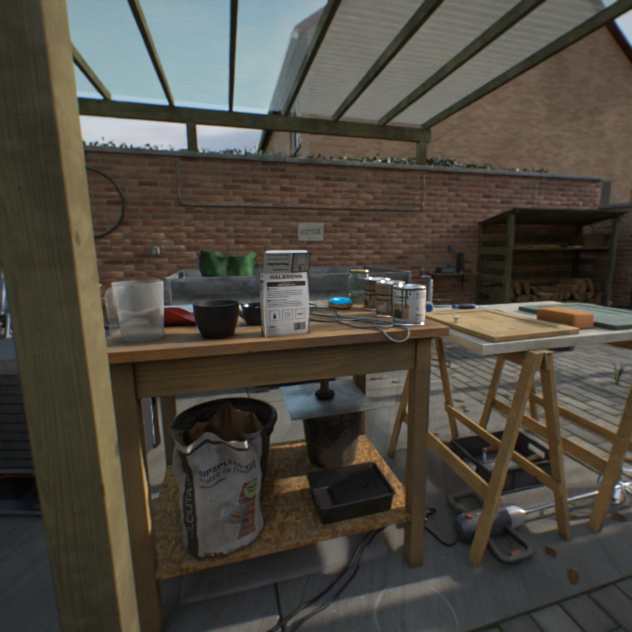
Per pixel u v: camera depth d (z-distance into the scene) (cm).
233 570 120.7
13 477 156.7
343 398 149.4
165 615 109.0
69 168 57.7
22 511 146.2
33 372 59.0
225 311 94.7
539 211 436.0
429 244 468.6
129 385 89.6
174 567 102.0
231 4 217.5
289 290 97.8
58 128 54.9
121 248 372.3
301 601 113.0
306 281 99.3
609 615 108.6
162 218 378.2
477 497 151.1
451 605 111.4
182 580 120.4
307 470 145.9
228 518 103.6
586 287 488.6
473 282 496.3
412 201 452.6
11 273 56.1
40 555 130.6
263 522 114.4
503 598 113.5
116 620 69.6
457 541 132.2
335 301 139.6
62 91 56.7
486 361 347.3
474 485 133.5
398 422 186.8
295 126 405.8
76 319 59.5
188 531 103.4
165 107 368.3
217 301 104.3
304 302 100.0
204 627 105.4
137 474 93.6
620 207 506.8
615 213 469.7
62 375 60.3
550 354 117.9
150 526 97.9
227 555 105.9
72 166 58.9
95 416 62.8
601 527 139.0
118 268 374.3
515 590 116.1
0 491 154.0
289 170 405.5
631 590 115.9
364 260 447.6
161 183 372.7
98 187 358.0
